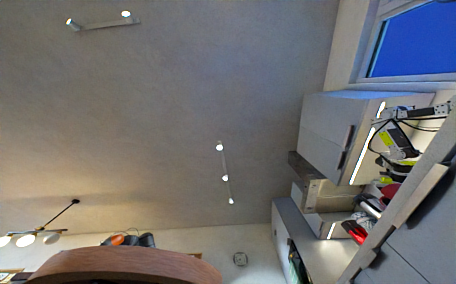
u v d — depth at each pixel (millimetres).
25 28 1411
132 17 1372
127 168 2317
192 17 1373
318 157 1369
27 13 1355
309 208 1498
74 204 2769
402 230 478
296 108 1825
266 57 1542
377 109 855
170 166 2299
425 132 874
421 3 862
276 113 1858
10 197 2662
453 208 356
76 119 1891
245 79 1651
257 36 1449
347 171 1101
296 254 1537
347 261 1397
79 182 2472
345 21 1291
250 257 2522
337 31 1390
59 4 1324
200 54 1526
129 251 332
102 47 1492
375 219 644
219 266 2442
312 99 1325
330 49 1507
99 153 2167
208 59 1549
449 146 336
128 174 2383
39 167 2301
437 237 394
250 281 2217
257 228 3011
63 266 311
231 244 2760
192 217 2992
